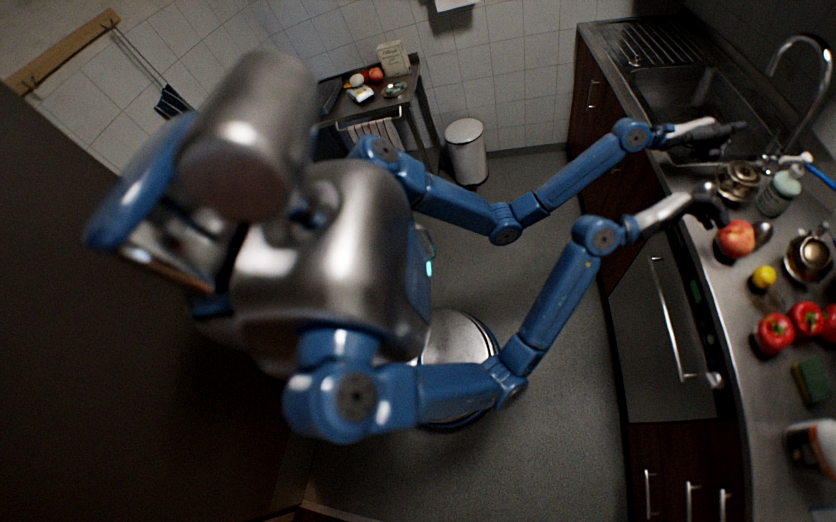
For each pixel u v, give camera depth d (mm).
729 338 515
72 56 679
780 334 431
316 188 456
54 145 525
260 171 241
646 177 890
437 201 725
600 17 1304
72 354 573
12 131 433
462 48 1560
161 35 970
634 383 1036
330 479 1398
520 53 1543
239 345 470
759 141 765
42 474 452
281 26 1511
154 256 326
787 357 450
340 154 2334
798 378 412
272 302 373
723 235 573
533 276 1664
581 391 1296
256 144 222
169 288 831
